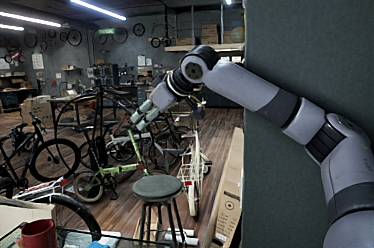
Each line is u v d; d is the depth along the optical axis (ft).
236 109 29.944
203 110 1.969
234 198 5.395
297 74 1.750
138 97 32.548
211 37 28.639
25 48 36.713
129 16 32.044
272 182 1.967
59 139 10.914
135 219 8.565
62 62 35.872
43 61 36.530
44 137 19.825
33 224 2.335
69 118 21.838
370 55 1.622
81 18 33.720
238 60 29.678
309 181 1.902
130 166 9.350
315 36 1.669
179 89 1.800
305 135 1.565
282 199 1.981
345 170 1.151
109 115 28.688
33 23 35.483
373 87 1.661
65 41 35.017
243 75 1.602
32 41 36.183
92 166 10.256
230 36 28.498
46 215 5.079
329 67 1.694
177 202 9.611
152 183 5.758
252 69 1.809
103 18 32.850
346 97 1.713
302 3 1.641
